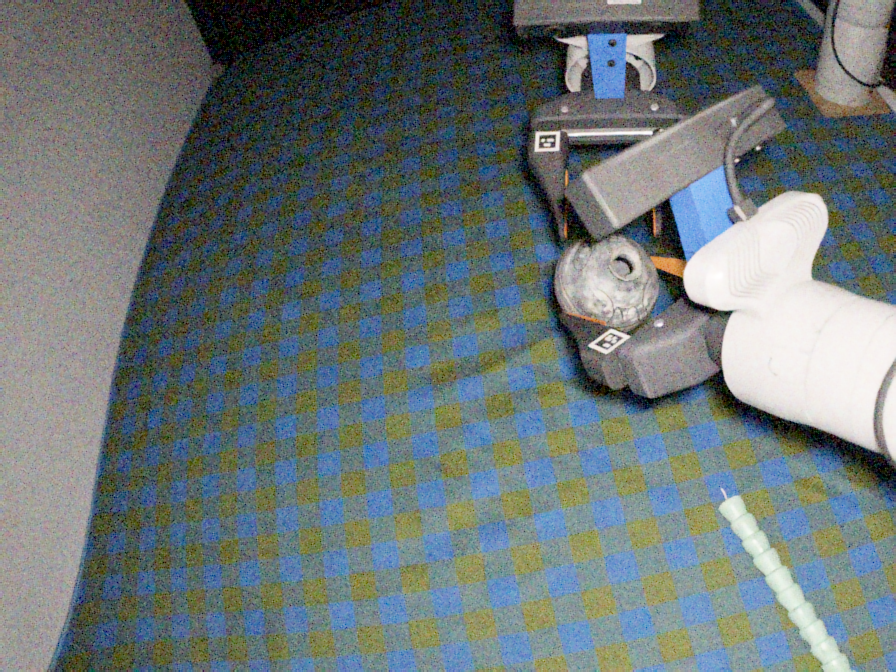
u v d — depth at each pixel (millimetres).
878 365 276
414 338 696
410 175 837
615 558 572
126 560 536
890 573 559
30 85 570
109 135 690
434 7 1111
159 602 516
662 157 306
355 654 513
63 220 590
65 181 598
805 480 611
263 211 813
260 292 734
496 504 598
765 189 817
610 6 399
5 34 559
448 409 650
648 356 365
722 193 331
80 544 536
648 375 371
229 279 747
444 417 645
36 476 500
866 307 302
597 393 661
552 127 500
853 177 833
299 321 709
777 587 540
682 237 348
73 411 569
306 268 753
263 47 1099
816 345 302
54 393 543
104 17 695
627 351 367
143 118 781
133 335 701
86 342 614
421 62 995
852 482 609
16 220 526
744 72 961
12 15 572
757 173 833
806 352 305
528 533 583
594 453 626
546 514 593
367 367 676
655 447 630
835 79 874
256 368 674
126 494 579
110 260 686
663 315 381
